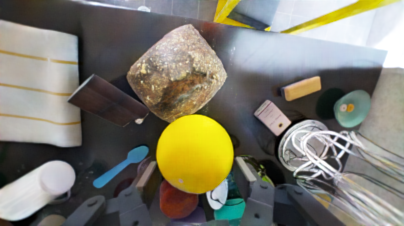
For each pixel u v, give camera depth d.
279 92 0.340
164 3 1.028
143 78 0.222
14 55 0.241
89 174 0.320
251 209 0.067
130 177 0.337
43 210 0.325
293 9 1.172
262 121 0.333
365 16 1.281
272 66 0.321
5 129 0.267
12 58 0.242
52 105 0.259
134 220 0.063
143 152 0.316
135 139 0.316
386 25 1.331
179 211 0.307
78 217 0.072
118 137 0.309
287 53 0.319
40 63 0.249
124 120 0.271
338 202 0.466
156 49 0.219
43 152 0.294
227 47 0.296
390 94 0.366
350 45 0.337
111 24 0.256
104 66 0.271
